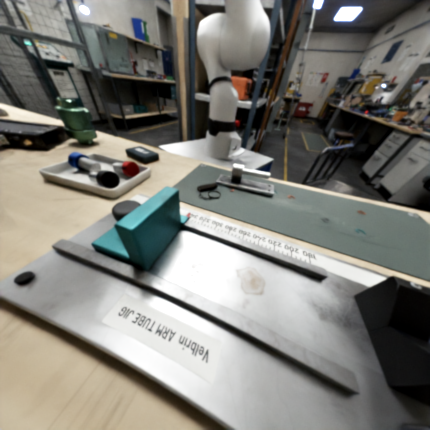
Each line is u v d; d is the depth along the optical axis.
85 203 0.233
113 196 0.243
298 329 0.128
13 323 0.126
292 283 0.156
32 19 2.430
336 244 0.222
